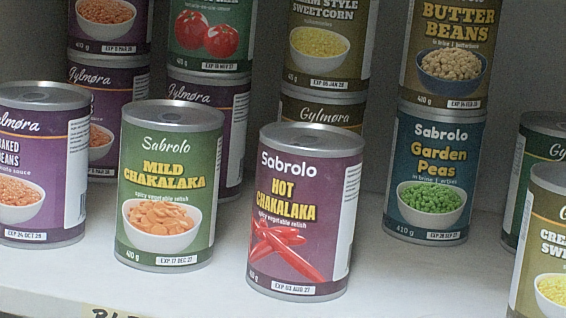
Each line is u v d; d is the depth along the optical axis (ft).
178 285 2.386
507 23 3.053
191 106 2.566
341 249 2.366
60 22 3.202
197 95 2.860
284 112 2.844
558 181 2.253
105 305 2.252
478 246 2.842
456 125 2.710
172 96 2.904
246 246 2.667
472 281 2.591
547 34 3.033
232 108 2.896
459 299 2.473
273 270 2.354
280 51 3.247
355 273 2.565
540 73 3.065
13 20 2.914
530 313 2.266
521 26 3.046
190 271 2.466
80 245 2.561
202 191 2.424
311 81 2.766
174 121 2.398
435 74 2.681
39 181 2.456
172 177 2.377
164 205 2.394
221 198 2.962
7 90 2.548
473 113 2.722
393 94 3.191
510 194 2.818
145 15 2.964
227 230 2.766
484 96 2.739
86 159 2.548
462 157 2.744
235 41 2.840
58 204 2.493
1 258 2.434
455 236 2.815
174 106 2.557
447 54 2.660
